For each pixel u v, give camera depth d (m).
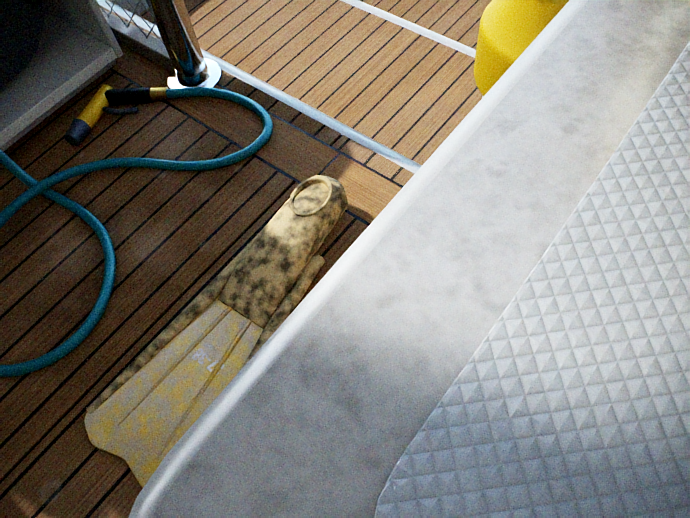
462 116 1.330
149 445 0.735
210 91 1.052
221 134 1.016
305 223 0.818
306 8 1.579
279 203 0.928
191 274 0.872
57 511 0.708
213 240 0.901
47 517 0.705
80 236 0.925
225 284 0.837
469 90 1.371
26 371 0.797
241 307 0.815
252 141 1.001
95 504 0.710
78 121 1.012
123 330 0.832
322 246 0.881
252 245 0.831
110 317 0.844
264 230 0.830
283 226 0.820
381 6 1.951
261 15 1.578
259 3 1.607
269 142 0.997
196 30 1.566
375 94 1.387
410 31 1.497
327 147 0.981
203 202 0.941
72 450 0.747
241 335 0.803
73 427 0.763
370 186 0.932
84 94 1.100
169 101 1.069
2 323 0.853
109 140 1.030
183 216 0.929
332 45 1.490
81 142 1.034
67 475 0.730
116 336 0.828
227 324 0.815
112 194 0.965
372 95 1.386
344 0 1.594
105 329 0.835
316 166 0.961
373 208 0.909
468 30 1.855
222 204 0.936
